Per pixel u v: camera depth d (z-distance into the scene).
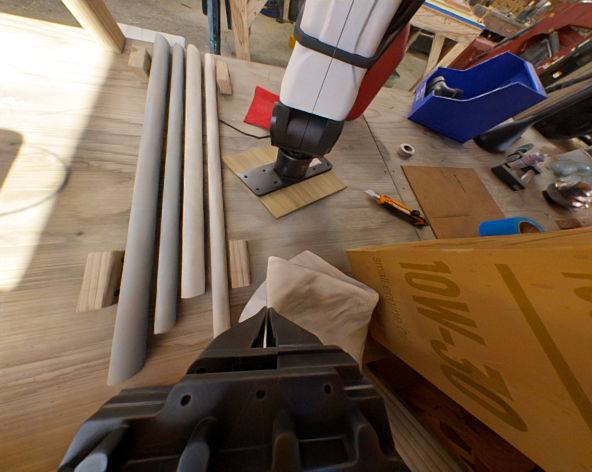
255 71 0.370
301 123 0.135
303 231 0.254
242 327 0.074
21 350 0.148
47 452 0.133
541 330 0.081
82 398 0.146
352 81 0.095
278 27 2.413
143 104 0.272
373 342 0.219
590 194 0.420
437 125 0.437
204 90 0.314
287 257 0.234
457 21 1.247
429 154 0.408
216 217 0.212
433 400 0.192
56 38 0.279
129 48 0.309
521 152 0.473
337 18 0.070
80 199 0.202
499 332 0.096
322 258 0.246
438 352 0.133
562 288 0.074
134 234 0.179
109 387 0.152
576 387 0.073
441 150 0.427
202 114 0.292
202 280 0.186
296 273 0.169
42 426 0.136
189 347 0.175
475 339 0.107
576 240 0.086
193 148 0.234
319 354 0.052
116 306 0.174
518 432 0.093
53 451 0.133
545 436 0.084
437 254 0.124
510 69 0.416
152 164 0.216
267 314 0.112
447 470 0.109
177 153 0.236
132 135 0.247
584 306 0.069
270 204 0.245
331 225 0.270
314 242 0.252
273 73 0.383
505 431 0.099
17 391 0.140
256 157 0.270
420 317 0.144
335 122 0.123
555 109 0.379
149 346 0.168
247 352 0.051
